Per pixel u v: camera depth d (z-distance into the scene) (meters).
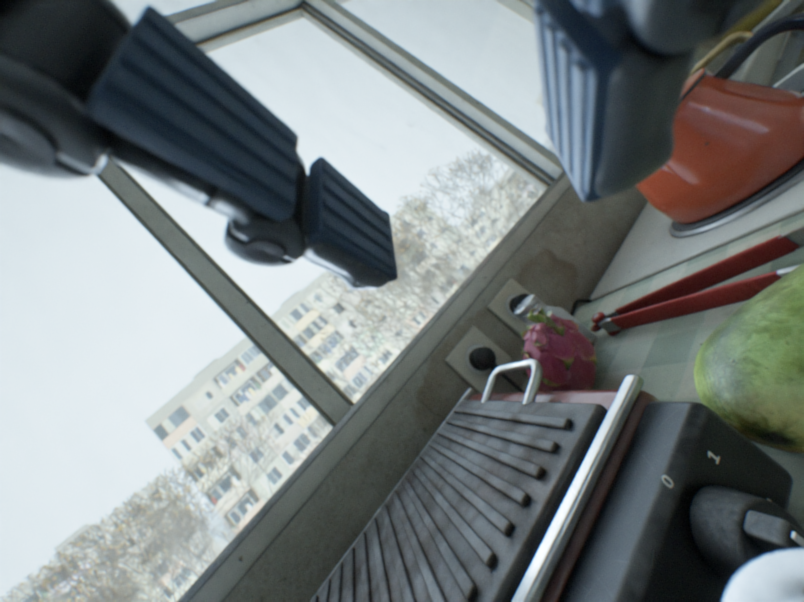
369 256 0.066
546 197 0.650
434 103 0.813
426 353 0.471
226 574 0.335
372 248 0.067
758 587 0.059
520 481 0.164
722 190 0.334
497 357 0.468
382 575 0.202
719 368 0.143
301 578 0.337
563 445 0.157
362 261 0.065
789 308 0.136
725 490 0.106
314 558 0.345
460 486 0.206
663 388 0.234
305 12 0.904
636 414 0.149
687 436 0.121
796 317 0.131
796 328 0.128
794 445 0.120
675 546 0.104
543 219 0.613
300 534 0.352
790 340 0.127
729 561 0.095
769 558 0.061
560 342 0.284
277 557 0.341
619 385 0.278
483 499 0.180
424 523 0.210
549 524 0.135
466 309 0.512
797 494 0.131
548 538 0.126
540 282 0.548
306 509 0.363
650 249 0.452
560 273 0.563
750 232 0.300
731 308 0.237
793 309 0.134
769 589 0.058
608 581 0.105
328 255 0.060
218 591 0.328
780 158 0.300
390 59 0.828
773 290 0.154
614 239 0.618
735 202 0.332
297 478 0.381
